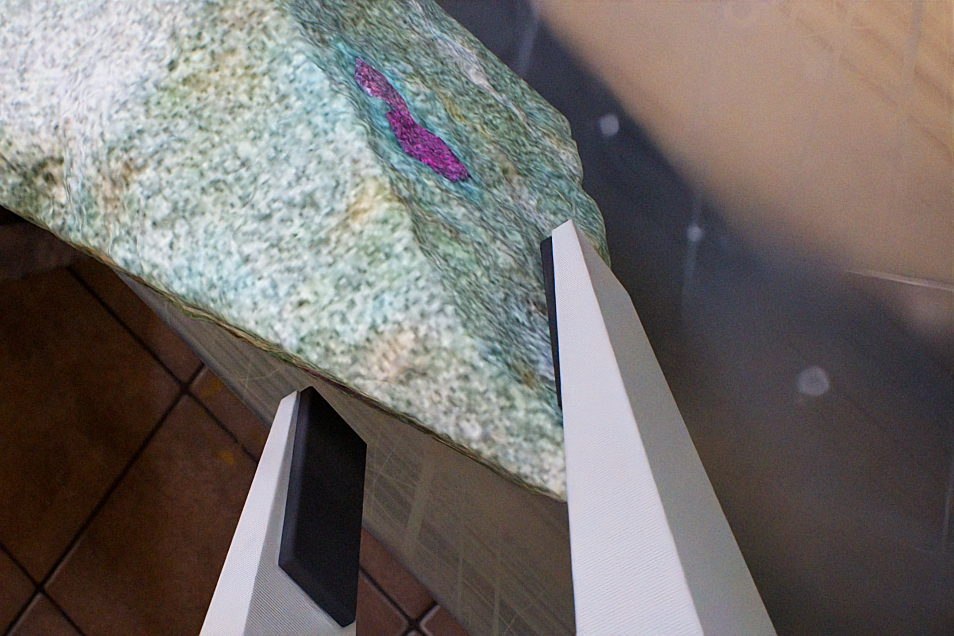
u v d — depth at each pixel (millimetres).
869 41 224
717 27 234
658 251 247
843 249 233
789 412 244
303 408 178
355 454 182
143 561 1452
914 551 240
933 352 231
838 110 229
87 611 1503
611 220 249
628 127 244
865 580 245
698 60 236
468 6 252
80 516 1476
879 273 232
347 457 179
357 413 282
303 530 161
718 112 237
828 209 233
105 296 1391
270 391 290
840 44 226
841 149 230
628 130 244
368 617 1345
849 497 243
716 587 115
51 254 1228
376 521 286
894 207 228
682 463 136
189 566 1427
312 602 159
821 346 239
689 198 242
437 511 279
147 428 1408
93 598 1495
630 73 242
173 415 1390
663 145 242
